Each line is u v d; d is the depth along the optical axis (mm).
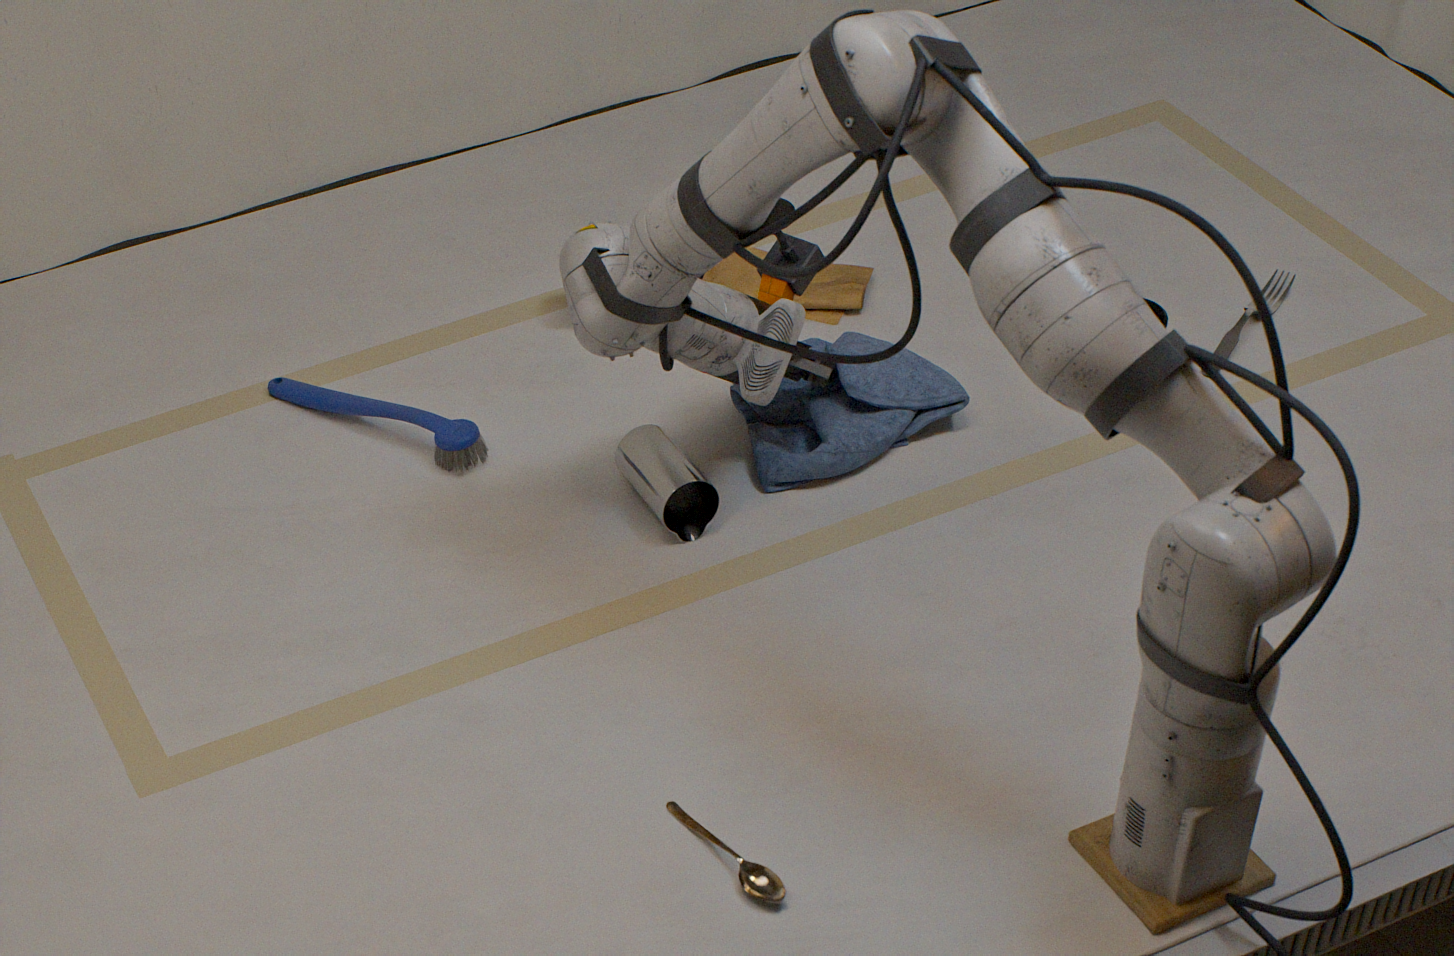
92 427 2213
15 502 2135
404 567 2038
